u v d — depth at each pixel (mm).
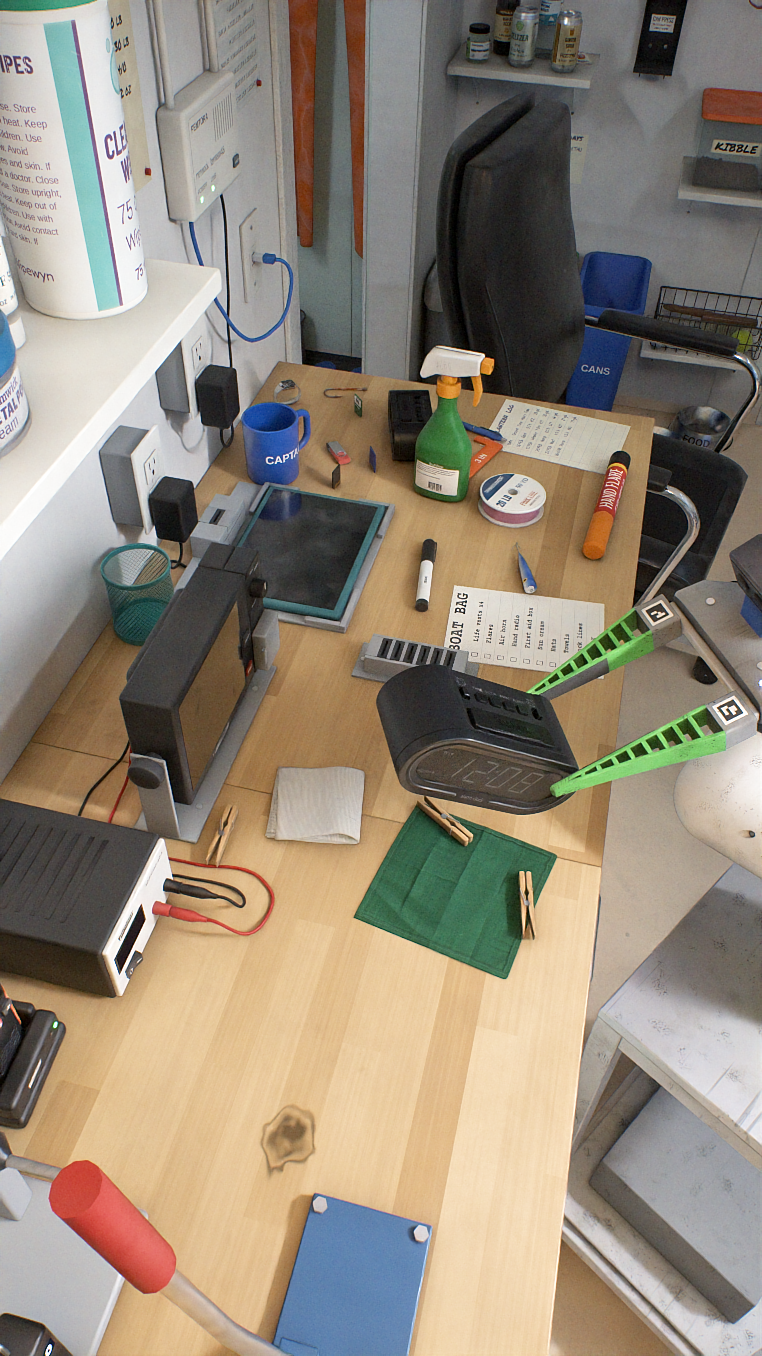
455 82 2789
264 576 1307
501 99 2829
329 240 3231
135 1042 891
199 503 1443
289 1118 849
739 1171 1385
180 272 833
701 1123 1428
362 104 2825
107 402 692
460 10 2667
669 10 2593
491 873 1021
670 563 1965
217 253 1388
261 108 1445
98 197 715
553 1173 826
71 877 901
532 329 1971
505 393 1957
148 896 926
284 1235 788
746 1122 958
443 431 1386
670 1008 1035
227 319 1380
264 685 1190
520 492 1437
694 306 3065
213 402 1282
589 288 3092
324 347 3502
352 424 1600
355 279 3301
